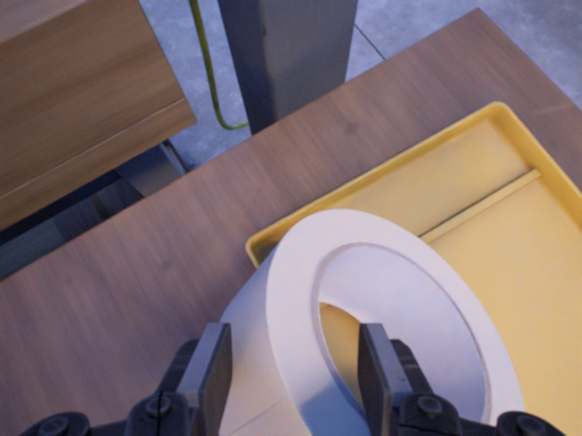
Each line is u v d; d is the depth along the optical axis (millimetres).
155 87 267
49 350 241
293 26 326
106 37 216
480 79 296
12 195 275
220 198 269
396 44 1346
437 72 298
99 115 260
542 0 1398
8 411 231
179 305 248
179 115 306
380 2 1399
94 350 240
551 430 78
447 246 255
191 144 1239
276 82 378
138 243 260
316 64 391
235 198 269
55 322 245
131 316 246
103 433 82
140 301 249
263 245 255
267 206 267
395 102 290
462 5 1394
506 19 1375
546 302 245
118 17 211
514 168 271
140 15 217
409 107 289
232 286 251
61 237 945
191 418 87
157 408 81
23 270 255
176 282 252
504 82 295
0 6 318
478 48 304
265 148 280
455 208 263
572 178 272
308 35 347
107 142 285
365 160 277
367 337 114
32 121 234
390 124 285
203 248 259
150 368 237
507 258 253
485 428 85
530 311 243
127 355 240
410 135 282
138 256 257
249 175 274
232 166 276
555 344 237
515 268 251
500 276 249
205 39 688
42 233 948
